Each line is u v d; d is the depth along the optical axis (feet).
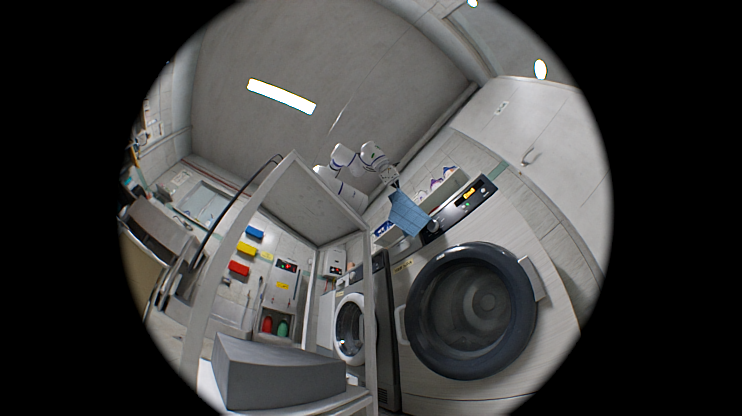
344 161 2.681
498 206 1.145
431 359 0.875
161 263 0.488
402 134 6.329
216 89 3.257
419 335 1.180
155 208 1.723
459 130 3.768
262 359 0.468
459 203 1.621
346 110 5.483
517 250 0.830
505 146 2.215
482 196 1.350
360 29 2.777
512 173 2.360
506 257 0.825
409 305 1.471
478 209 1.365
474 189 1.474
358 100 5.171
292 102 4.868
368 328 1.141
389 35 2.965
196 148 5.134
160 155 2.465
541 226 1.505
